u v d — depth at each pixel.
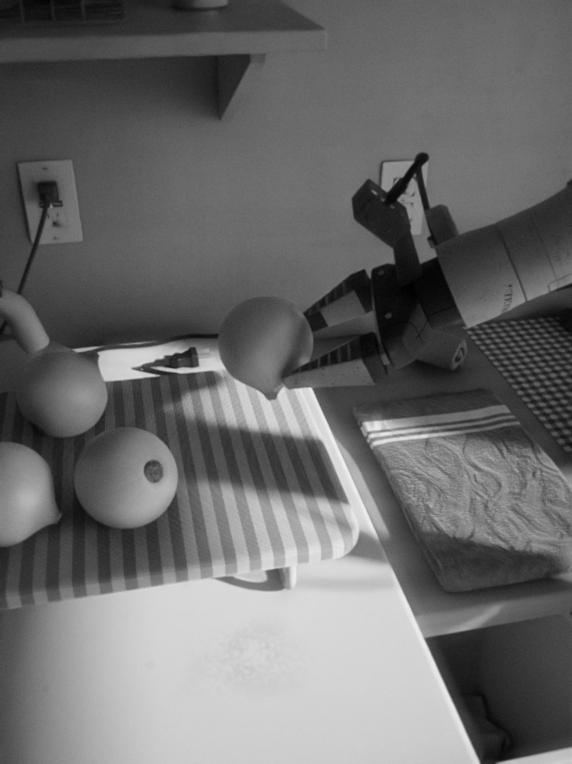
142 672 0.646
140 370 1.045
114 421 0.805
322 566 0.746
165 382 0.867
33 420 0.741
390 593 0.718
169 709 0.617
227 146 1.087
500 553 0.835
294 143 1.104
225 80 0.963
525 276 0.629
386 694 0.629
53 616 0.695
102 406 0.763
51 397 0.727
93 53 0.718
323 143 1.113
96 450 0.635
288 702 0.623
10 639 0.674
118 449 0.631
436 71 1.093
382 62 1.071
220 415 0.815
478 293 0.636
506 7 1.067
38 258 1.114
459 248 0.643
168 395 0.846
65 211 1.082
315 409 0.969
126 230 1.119
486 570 0.817
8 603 0.617
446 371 1.189
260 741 0.594
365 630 0.683
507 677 1.525
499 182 1.201
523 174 1.202
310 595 0.716
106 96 1.021
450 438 1.011
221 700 0.624
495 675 1.577
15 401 0.835
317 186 1.144
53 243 1.103
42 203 1.068
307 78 1.062
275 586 0.725
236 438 0.781
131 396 0.844
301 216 1.163
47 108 1.014
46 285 1.137
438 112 1.124
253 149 1.097
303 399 0.841
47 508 0.640
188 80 1.032
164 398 0.841
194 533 0.668
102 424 0.801
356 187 1.157
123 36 0.716
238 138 1.084
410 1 1.037
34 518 0.626
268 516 0.686
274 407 0.827
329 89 1.075
